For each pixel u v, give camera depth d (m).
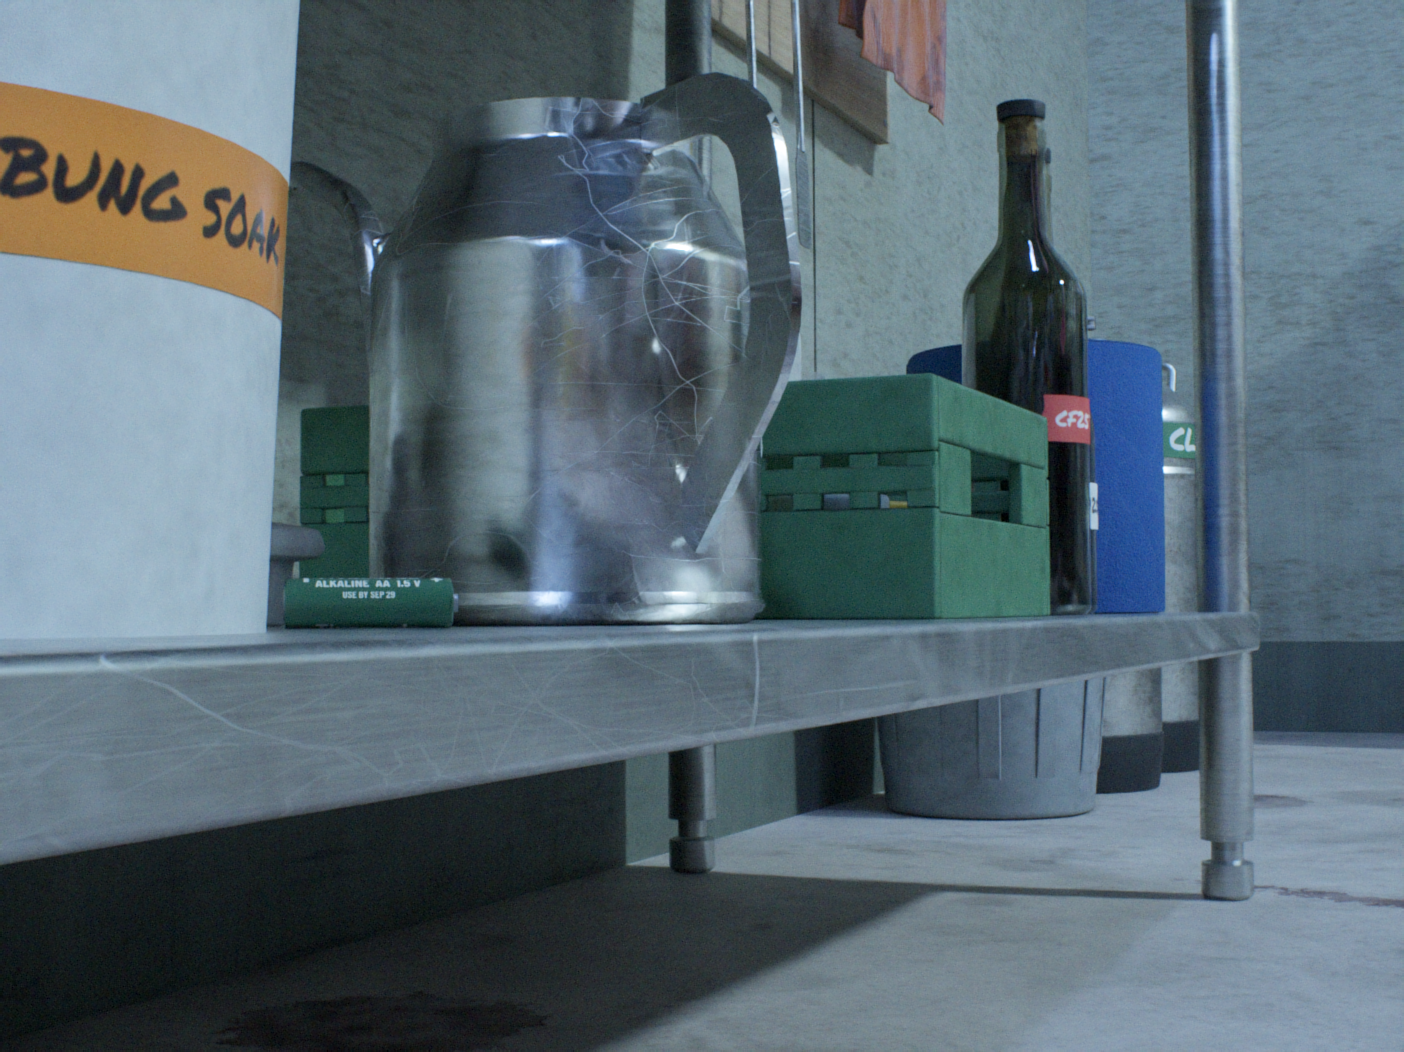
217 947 1.161
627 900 1.480
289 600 0.548
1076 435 1.123
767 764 2.001
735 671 0.506
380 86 1.348
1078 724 2.038
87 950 1.056
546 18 1.581
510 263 0.622
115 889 1.078
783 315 0.594
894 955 1.238
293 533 0.638
